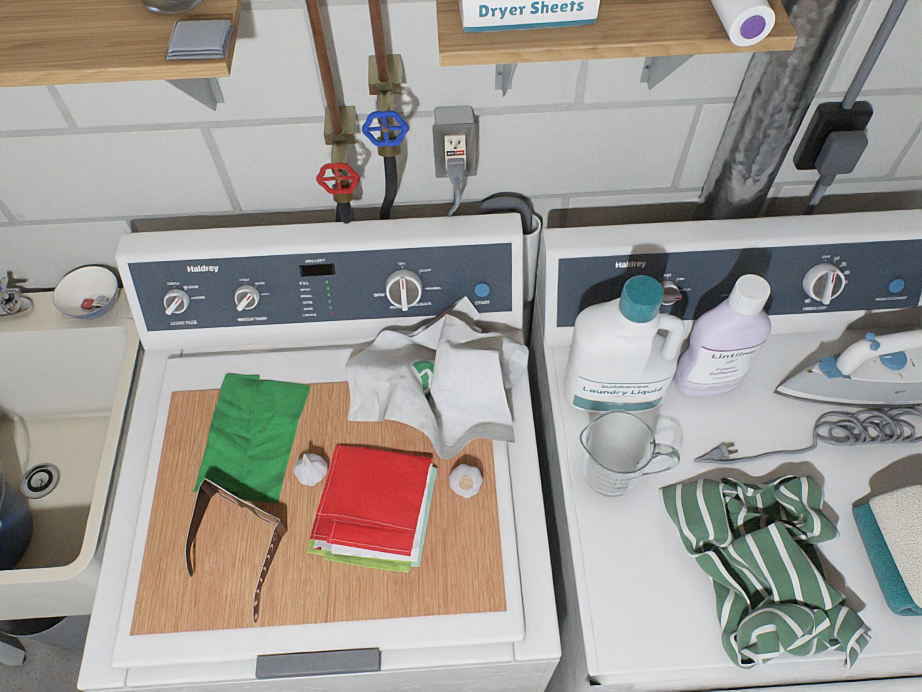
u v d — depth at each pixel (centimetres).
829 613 103.6
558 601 134.5
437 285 130.1
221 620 106.9
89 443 165.1
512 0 87.2
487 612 107.4
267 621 106.8
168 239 126.5
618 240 125.5
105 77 88.3
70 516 156.1
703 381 123.7
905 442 123.2
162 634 106.3
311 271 127.4
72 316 140.0
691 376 123.5
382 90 107.6
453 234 126.5
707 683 109.6
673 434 124.9
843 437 124.3
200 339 133.7
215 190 133.3
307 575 110.3
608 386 118.8
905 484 119.8
